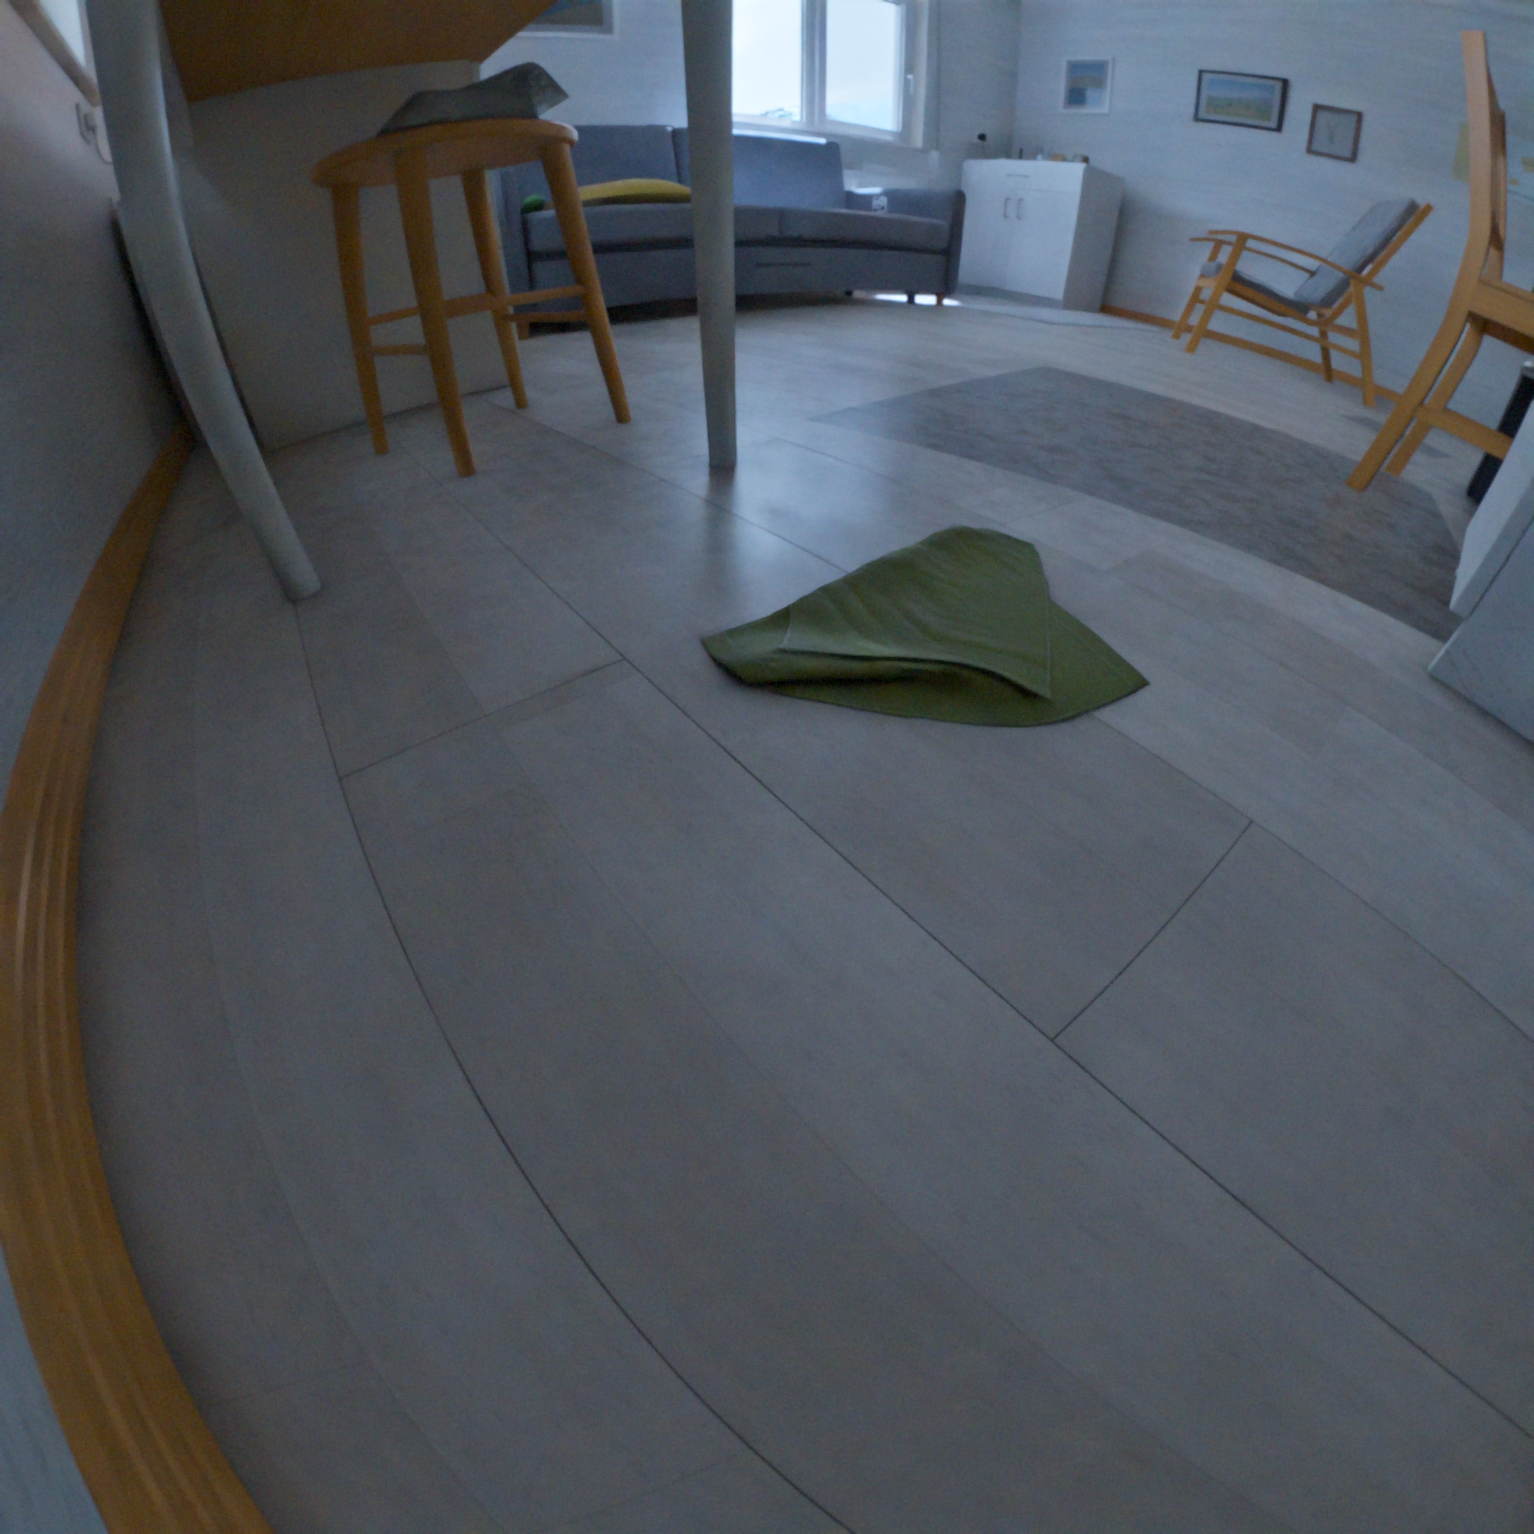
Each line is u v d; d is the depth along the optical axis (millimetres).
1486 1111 162
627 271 1605
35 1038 168
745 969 254
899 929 267
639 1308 153
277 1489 68
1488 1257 109
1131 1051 219
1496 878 258
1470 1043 190
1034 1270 159
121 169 179
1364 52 948
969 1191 184
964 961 255
